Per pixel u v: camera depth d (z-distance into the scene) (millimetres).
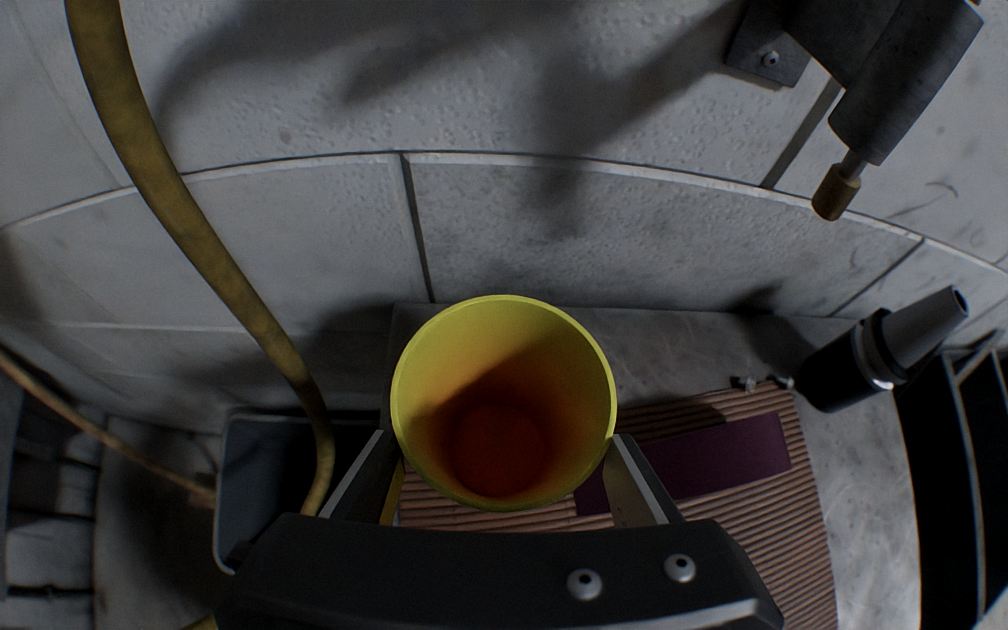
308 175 180
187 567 786
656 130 165
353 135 161
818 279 278
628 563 61
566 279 280
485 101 152
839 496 251
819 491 252
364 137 163
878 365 213
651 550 64
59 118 92
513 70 138
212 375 464
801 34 96
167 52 96
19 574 314
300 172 177
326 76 131
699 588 54
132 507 818
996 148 118
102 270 220
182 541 820
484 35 124
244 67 117
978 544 284
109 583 662
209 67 111
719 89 141
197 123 134
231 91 125
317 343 366
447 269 264
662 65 134
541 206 212
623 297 304
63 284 225
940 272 257
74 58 71
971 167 140
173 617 692
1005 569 291
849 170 96
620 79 142
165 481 891
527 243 242
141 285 250
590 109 156
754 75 132
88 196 148
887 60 59
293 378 212
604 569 60
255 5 94
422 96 147
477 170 187
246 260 239
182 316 306
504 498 183
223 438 542
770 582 215
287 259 243
